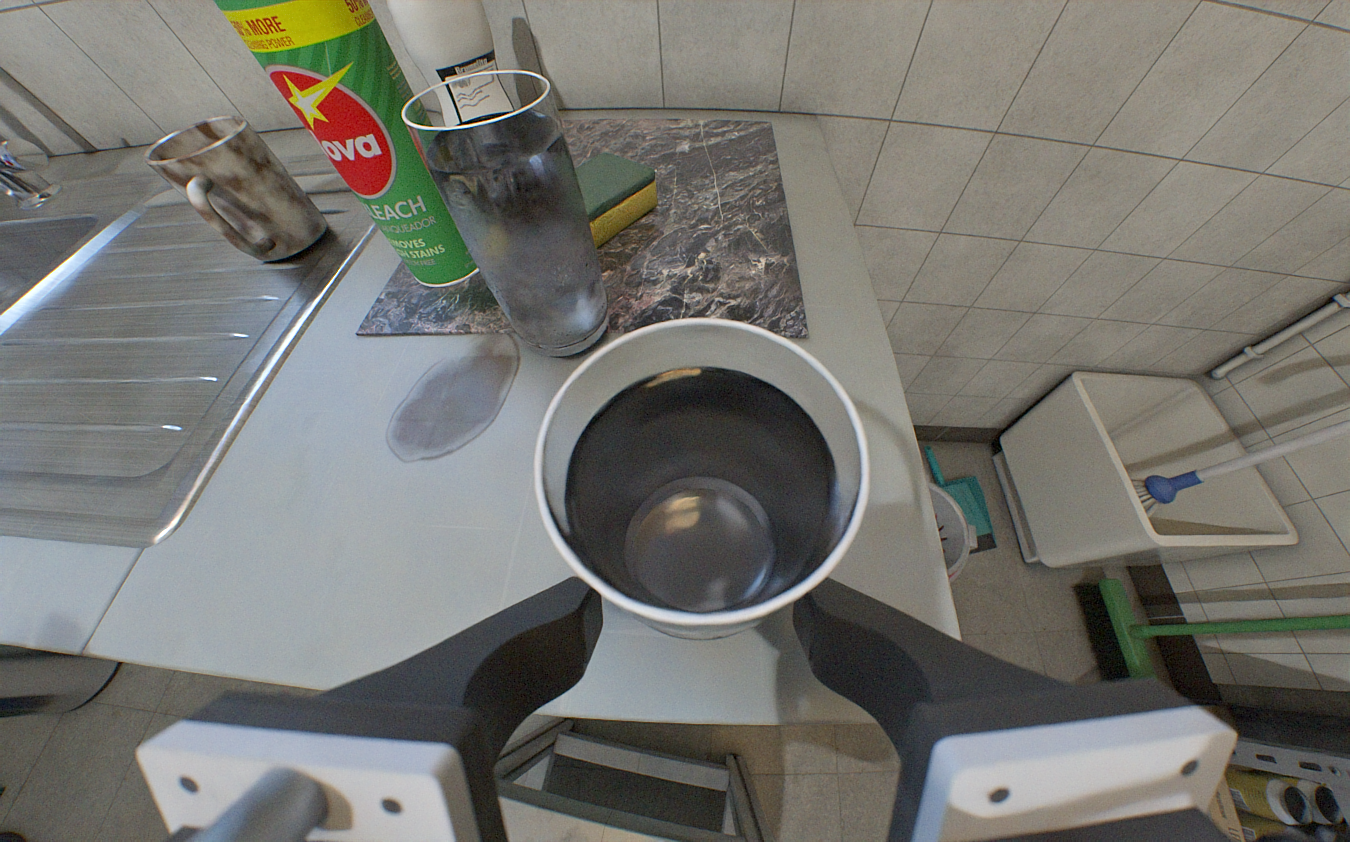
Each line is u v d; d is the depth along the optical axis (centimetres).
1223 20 32.5
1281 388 69.6
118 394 24.6
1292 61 34.3
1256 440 73.8
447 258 26.8
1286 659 66.7
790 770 81.1
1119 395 89.3
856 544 19.9
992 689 6.2
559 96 43.6
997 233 57.4
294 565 18.8
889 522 20.5
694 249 30.5
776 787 79.5
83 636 16.6
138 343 27.0
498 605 18.3
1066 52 36.9
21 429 22.9
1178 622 87.4
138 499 20.0
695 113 44.3
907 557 19.6
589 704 16.4
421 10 25.3
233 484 20.9
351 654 16.9
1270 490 70.8
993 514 109.8
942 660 7.1
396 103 19.3
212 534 19.4
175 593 17.8
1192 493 84.2
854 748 83.0
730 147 39.3
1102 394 89.3
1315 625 55.6
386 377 24.7
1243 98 37.9
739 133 41.0
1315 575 63.6
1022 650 92.2
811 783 79.8
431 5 25.4
